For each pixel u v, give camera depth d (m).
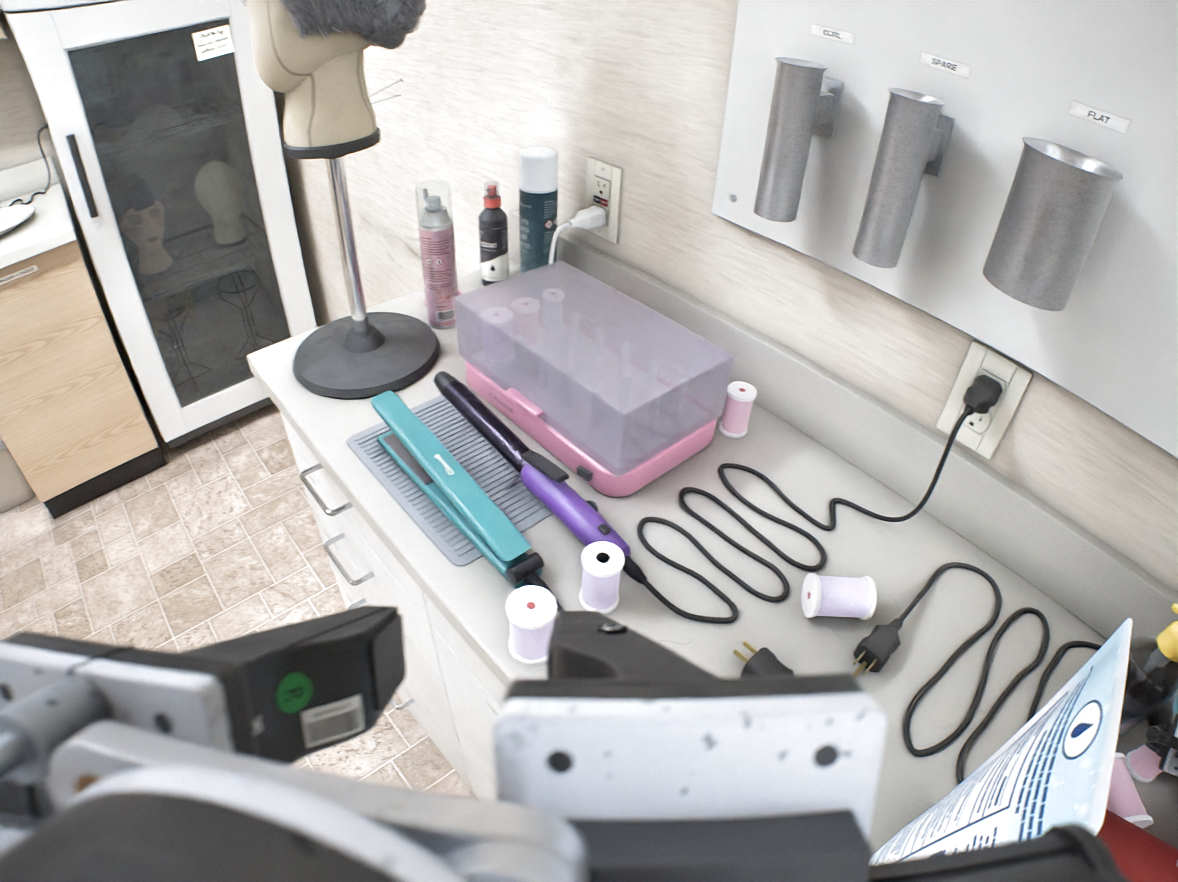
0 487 1.716
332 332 0.919
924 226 0.581
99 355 1.615
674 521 0.695
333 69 0.622
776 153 0.595
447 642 0.772
